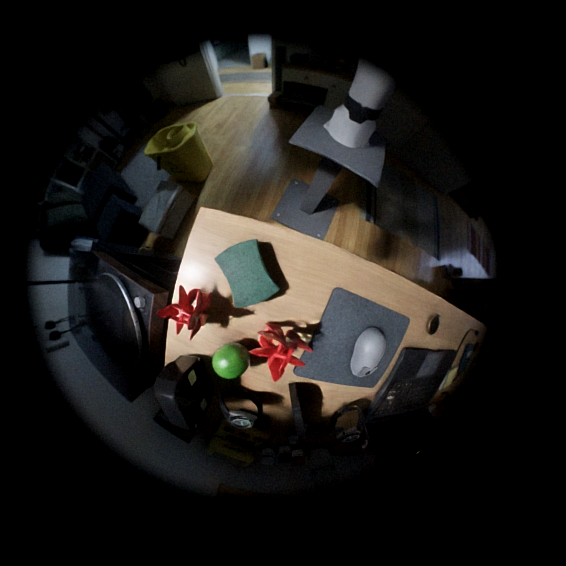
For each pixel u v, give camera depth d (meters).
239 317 0.200
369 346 0.153
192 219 0.991
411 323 0.172
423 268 0.812
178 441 0.166
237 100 0.993
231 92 1.008
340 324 0.184
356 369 0.161
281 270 0.196
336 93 0.570
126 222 0.768
